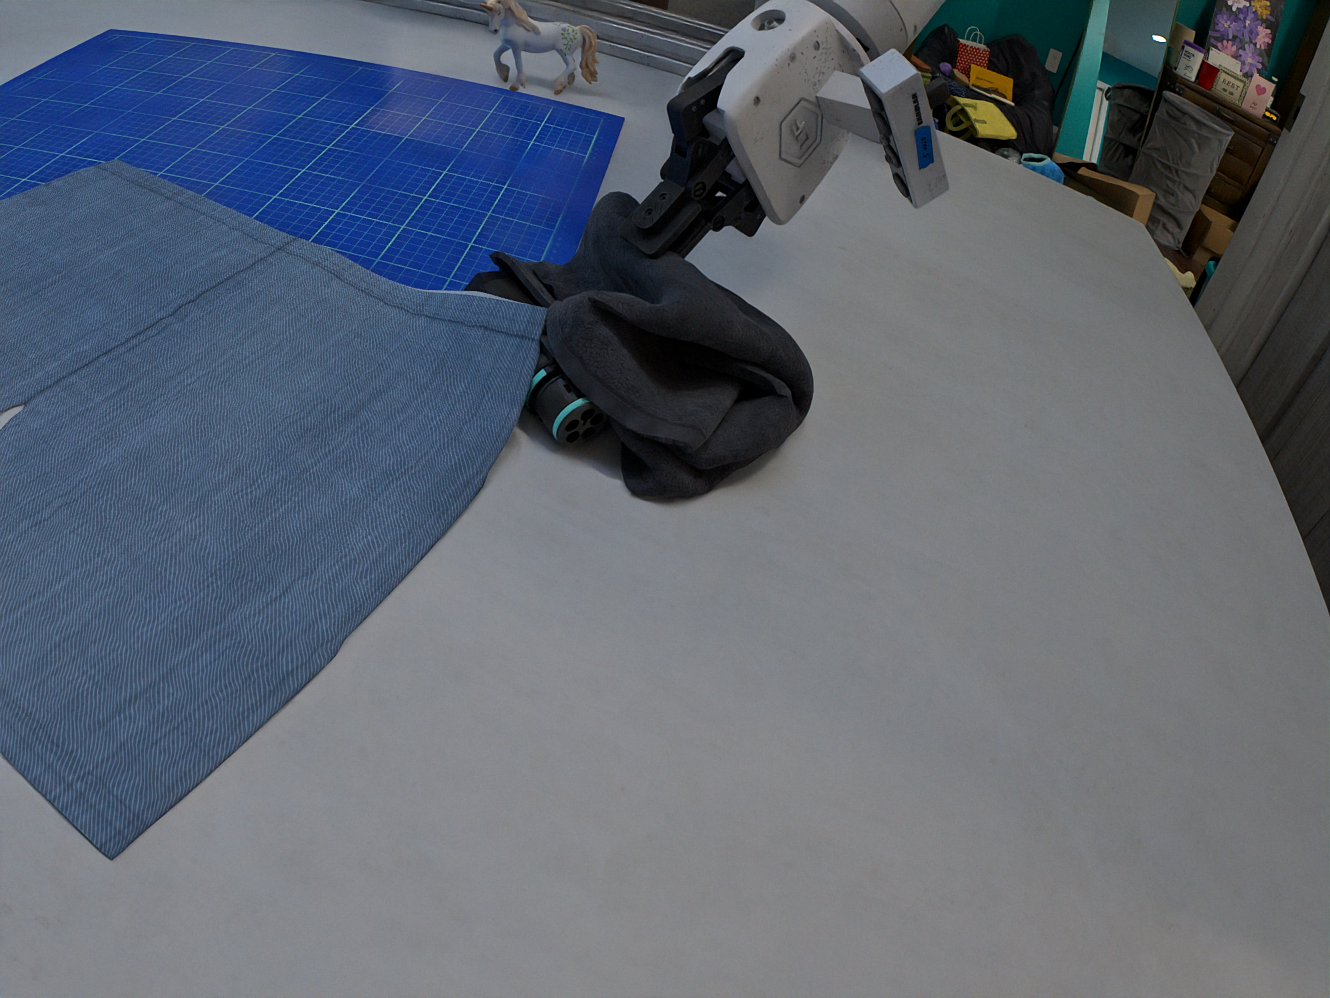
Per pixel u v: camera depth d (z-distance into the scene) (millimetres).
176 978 257
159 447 448
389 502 419
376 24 990
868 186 715
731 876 273
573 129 755
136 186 657
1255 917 193
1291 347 617
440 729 331
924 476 426
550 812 301
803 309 550
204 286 552
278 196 646
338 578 386
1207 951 192
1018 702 309
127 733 328
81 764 317
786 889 265
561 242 600
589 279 506
